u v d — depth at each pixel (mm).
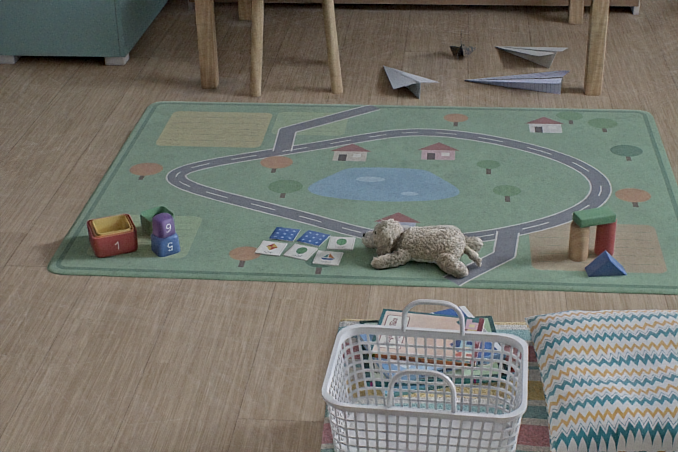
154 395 2082
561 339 2052
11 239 2607
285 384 2103
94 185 2841
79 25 3518
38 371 2155
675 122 3107
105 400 2072
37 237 2613
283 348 2205
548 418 1930
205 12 3282
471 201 2715
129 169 2907
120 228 2584
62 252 2541
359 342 1971
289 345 2213
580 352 2018
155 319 2303
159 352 2201
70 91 3395
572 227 2433
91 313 2327
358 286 2398
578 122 3109
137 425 2007
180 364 2165
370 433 1960
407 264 2464
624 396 1891
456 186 2786
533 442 1936
